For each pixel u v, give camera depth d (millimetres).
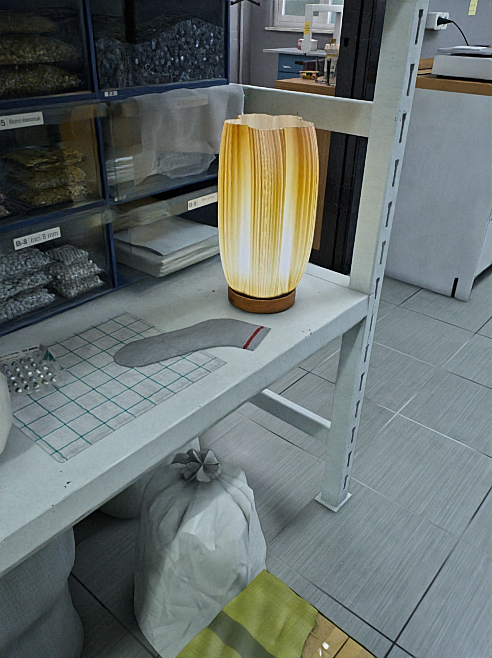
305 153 920
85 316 1033
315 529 1395
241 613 863
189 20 1036
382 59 940
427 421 1771
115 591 1235
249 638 829
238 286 1047
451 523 1421
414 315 2385
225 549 997
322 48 5524
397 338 2214
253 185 921
